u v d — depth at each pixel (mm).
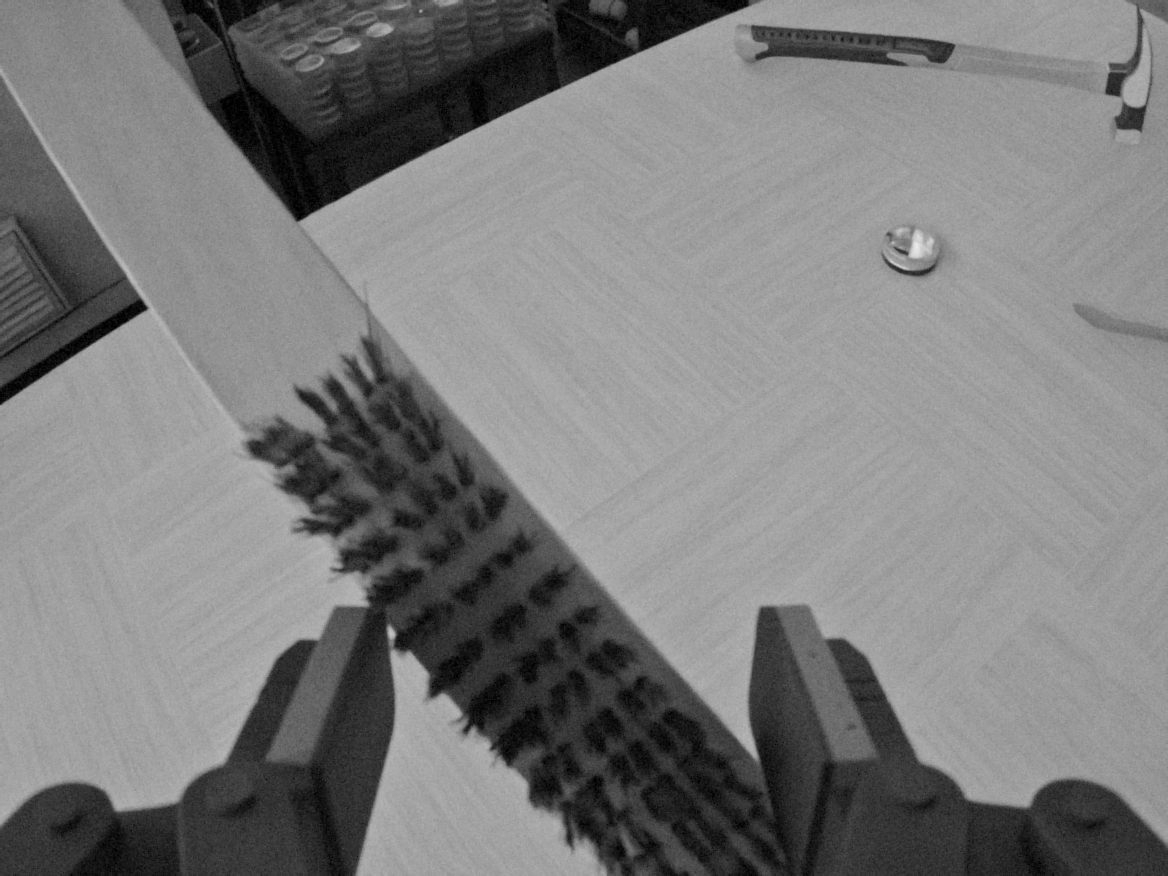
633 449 529
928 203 640
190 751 434
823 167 672
